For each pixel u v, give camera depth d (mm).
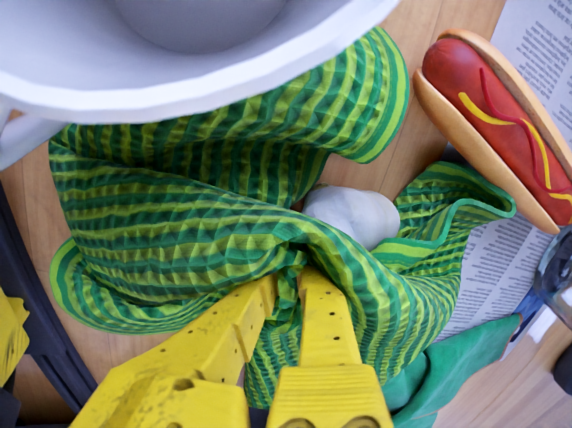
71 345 172
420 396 201
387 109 103
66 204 115
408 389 212
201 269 90
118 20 94
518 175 137
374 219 118
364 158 116
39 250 143
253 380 182
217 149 125
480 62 103
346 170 149
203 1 103
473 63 101
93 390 188
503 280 206
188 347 81
